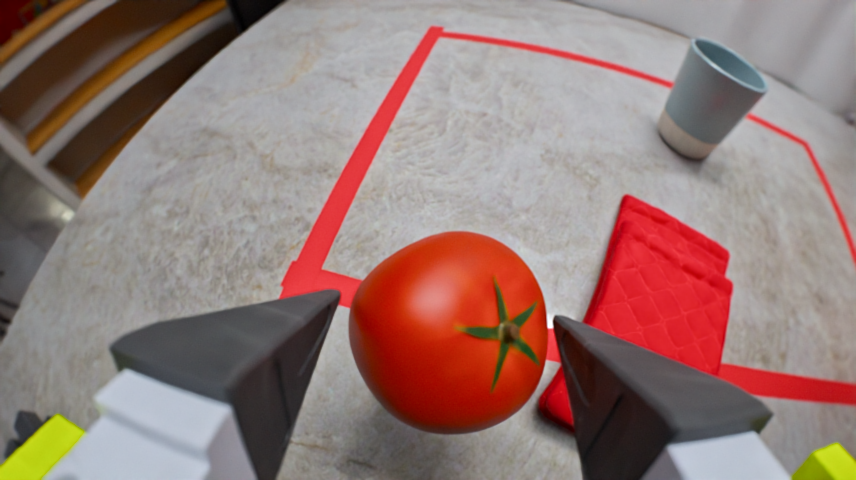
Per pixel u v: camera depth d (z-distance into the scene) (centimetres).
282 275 20.8
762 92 16.4
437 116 28.1
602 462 5.5
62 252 22.7
